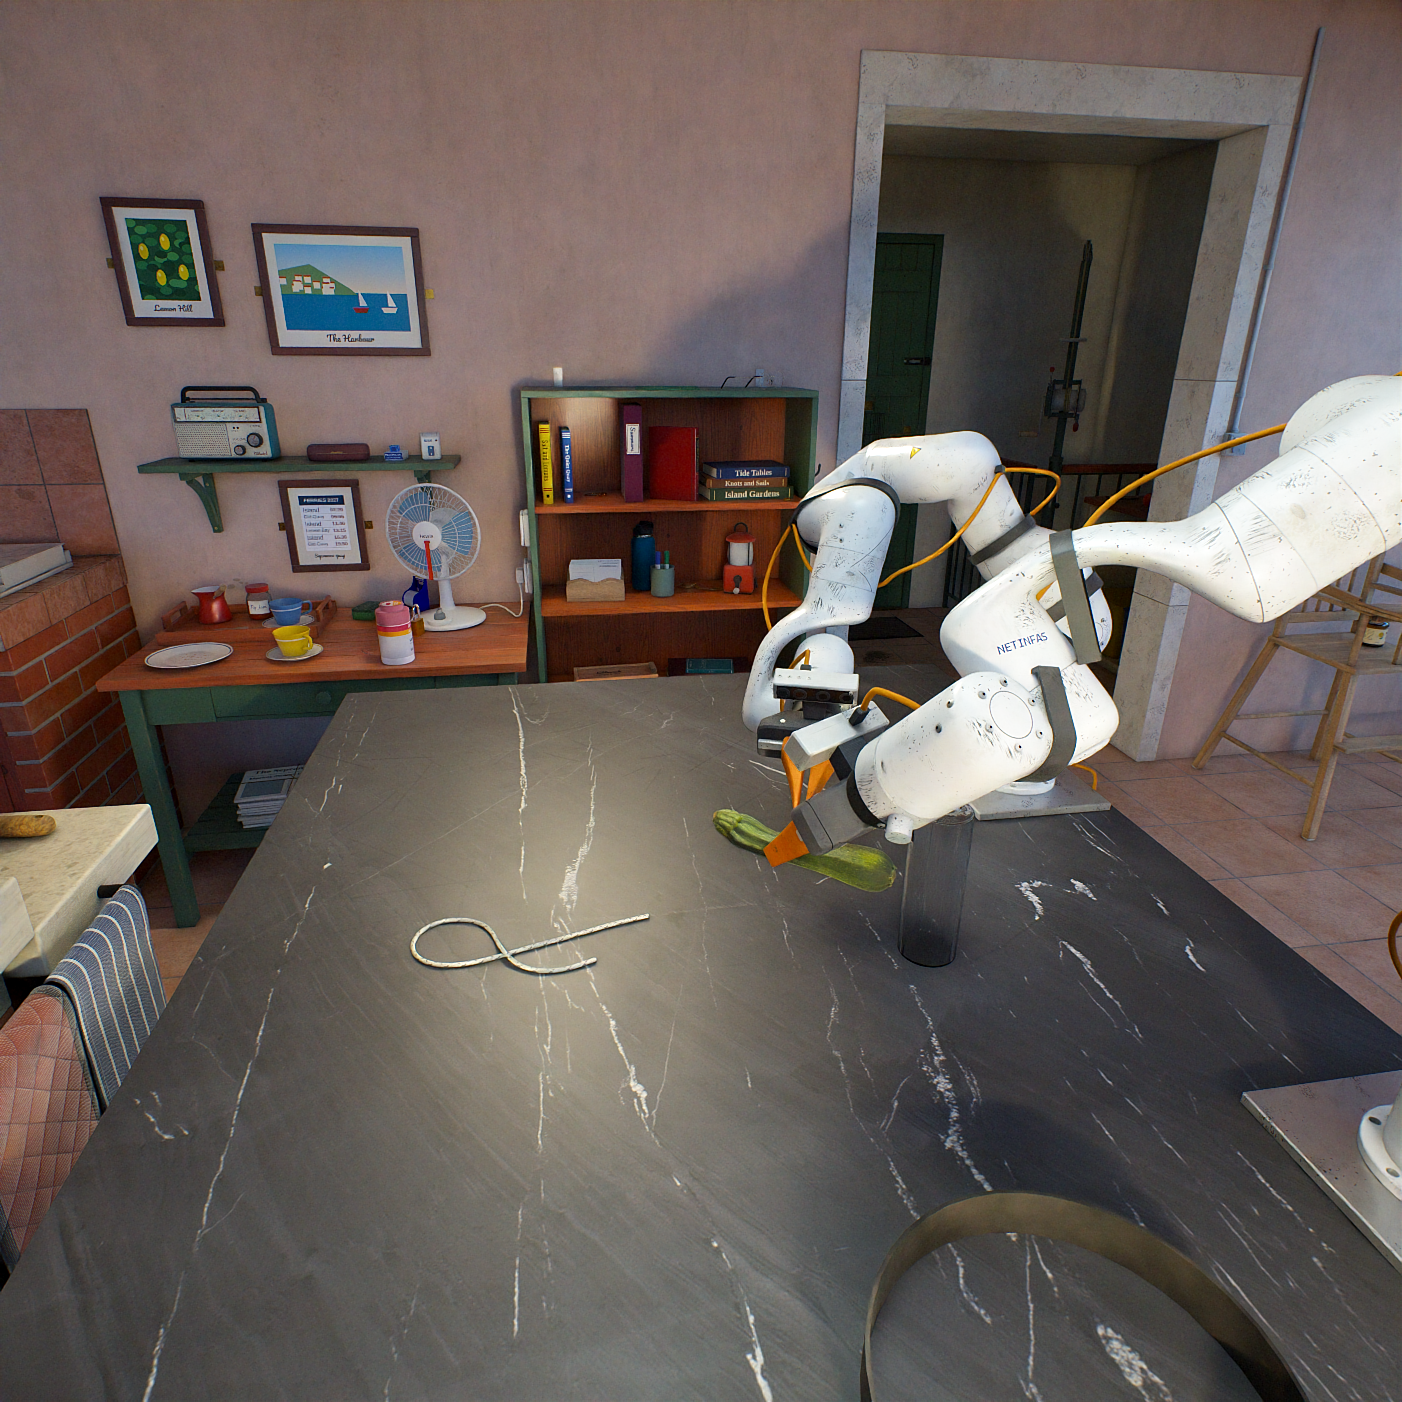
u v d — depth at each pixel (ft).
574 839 3.951
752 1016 2.903
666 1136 2.456
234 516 8.322
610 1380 1.872
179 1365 1.894
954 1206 2.119
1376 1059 2.743
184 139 7.217
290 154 7.368
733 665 9.179
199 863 8.699
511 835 3.981
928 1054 2.751
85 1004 2.983
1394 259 9.225
